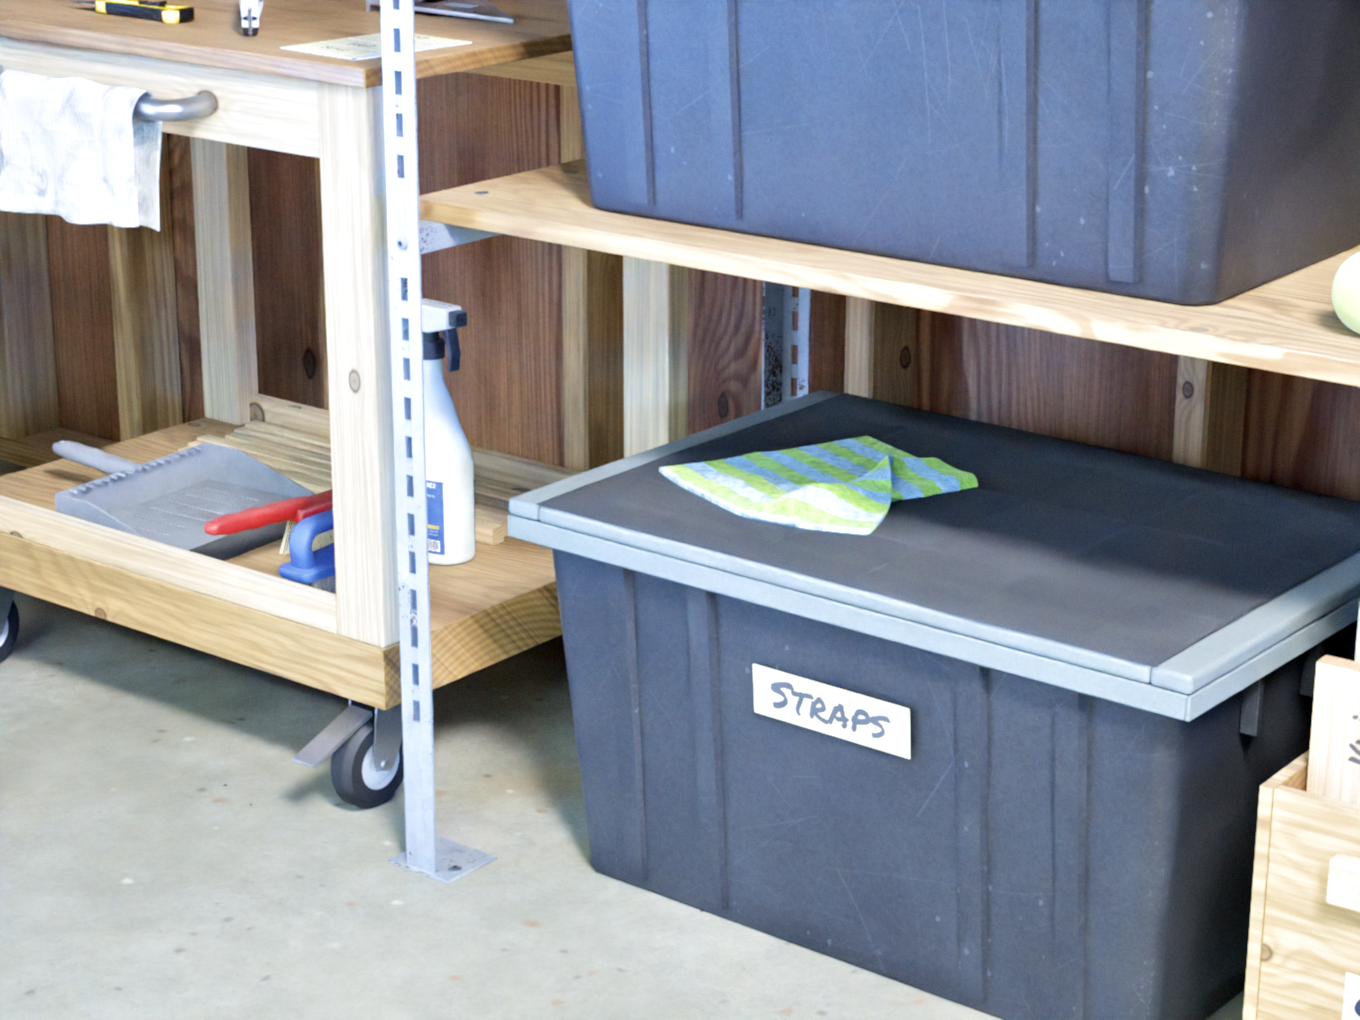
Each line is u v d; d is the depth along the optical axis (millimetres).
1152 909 2277
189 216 3755
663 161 2421
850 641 2388
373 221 2596
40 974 2494
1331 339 2054
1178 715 2164
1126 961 2304
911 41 2223
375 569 2703
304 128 2617
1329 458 2779
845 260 2301
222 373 3467
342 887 2667
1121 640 2259
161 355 3807
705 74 2362
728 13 2320
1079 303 2159
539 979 2488
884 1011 2433
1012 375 2990
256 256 3692
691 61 2367
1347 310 2040
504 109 3353
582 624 2596
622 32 2395
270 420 3461
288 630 2803
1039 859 2329
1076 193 2174
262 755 2975
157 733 3032
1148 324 2096
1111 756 2246
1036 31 2149
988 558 2441
